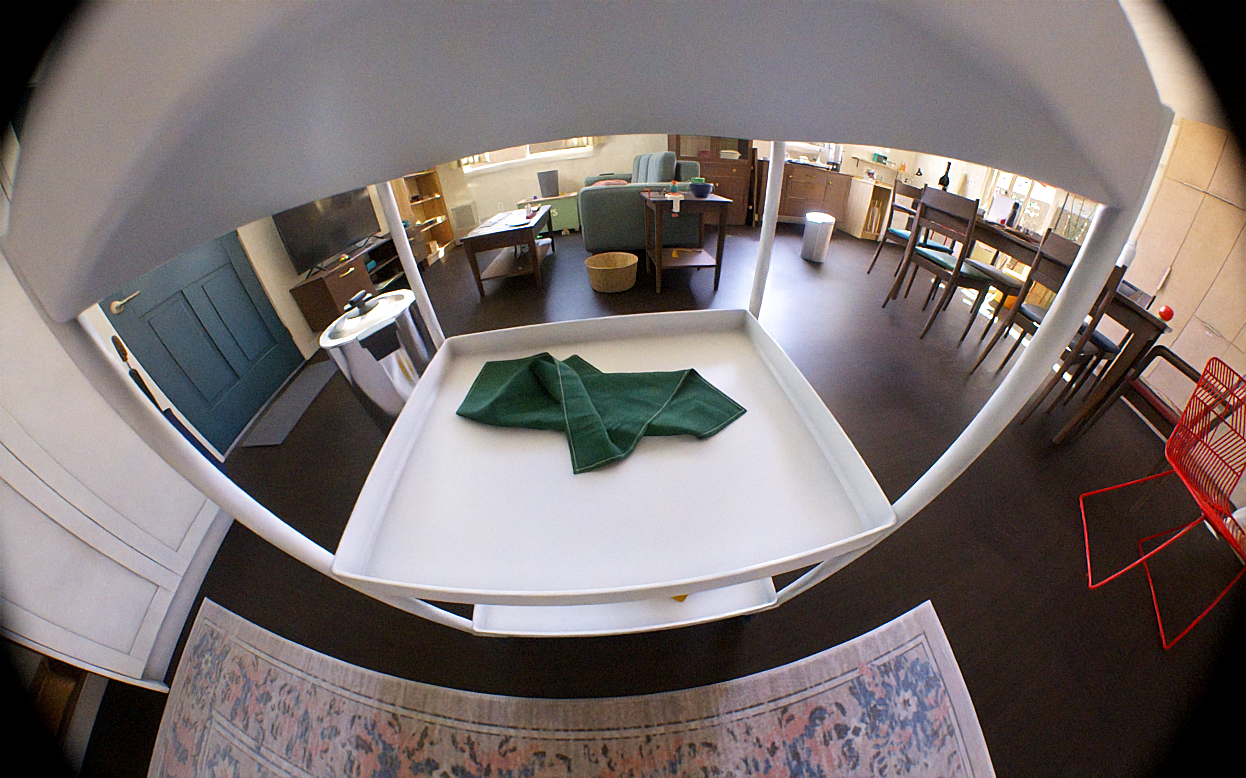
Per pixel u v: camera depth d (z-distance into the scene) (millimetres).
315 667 397
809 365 1190
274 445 981
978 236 960
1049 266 602
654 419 368
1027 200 1341
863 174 3072
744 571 202
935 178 2573
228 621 393
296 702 316
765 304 1631
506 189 3165
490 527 281
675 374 429
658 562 250
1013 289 1068
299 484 827
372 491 280
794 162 2841
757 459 325
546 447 358
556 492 311
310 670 388
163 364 575
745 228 3187
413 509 294
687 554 254
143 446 326
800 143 2926
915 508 192
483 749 350
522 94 94
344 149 89
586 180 3057
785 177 2859
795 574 601
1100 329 827
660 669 485
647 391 417
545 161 2991
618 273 1704
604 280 1739
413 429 380
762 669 457
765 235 411
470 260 1765
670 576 240
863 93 65
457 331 1602
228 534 613
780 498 285
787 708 384
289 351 1433
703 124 220
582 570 248
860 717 328
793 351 1272
